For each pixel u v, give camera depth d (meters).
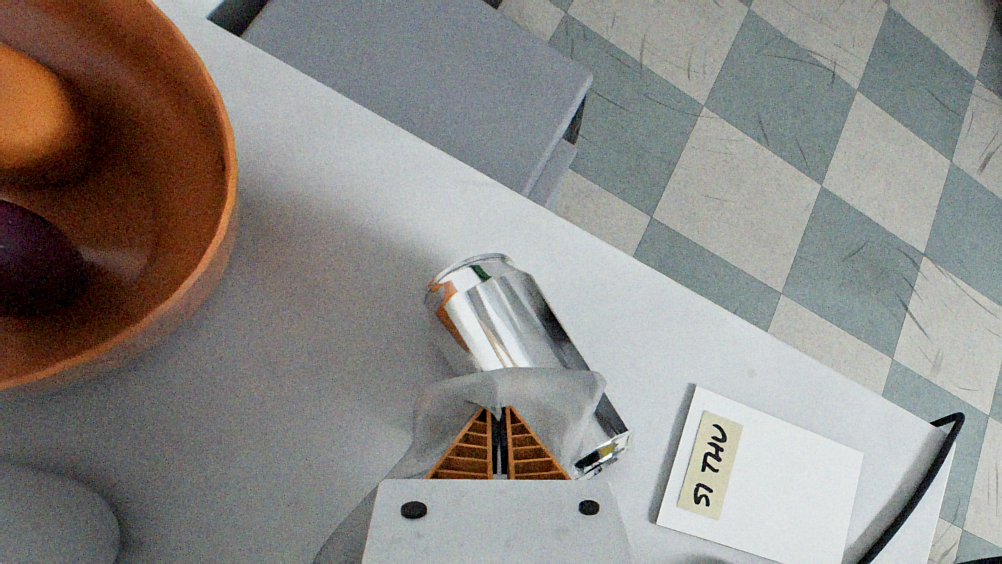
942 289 1.542
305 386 0.332
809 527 0.449
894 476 0.491
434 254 0.370
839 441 0.474
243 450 0.317
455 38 0.649
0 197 0.288
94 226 0.301
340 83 0.596
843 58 1.511
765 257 1.334
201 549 0.304
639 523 0.399
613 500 0.191
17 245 0.257
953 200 1.604
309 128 0.351
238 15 0.605
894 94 1.568
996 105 1.730
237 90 0.338
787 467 0.448
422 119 0.623
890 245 1.490
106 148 0.306
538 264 0.395
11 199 0.289
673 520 0.406
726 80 1.356
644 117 1.257
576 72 0.702
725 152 1.328
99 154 0.305
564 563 0.162
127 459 0.297
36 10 0.283
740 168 1.339
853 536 0.467
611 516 0.184
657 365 0.420
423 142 0.376
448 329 0.319
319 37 0.594
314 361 0.336
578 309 0.402
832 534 0.456
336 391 0.338
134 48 0.291
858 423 0.484
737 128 1.350
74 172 0.289
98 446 0.294
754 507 0.432
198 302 0.281
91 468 0.291
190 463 0.307
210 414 0.313
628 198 1.217
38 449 0.285
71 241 0.280
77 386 0.293
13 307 0.267
